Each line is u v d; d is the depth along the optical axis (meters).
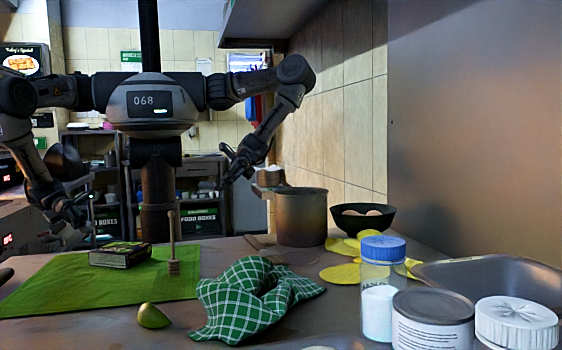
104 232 3.681
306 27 1.571
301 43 1.648
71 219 0.832
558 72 0.528
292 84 0.999
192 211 3.787
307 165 1.661
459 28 0.710
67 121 3.725
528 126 0.578
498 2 0.620
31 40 3.313
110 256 0.719
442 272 0.513
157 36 1.110
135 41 3.867
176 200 1.156
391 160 0.972
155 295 0.596
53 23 3.473
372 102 1.056
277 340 0.463
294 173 1.869
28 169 0.853
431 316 0.350
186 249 0.825
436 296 0.391
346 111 1.227
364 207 0.963
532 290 0.505
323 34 1.388
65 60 3.744
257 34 1.747
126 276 0.679
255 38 1.823
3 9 3.244
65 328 0.507
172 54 3.958
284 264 0.705
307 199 0.806
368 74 1.069
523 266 0.518
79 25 3.740
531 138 0.574
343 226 0.861
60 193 0.882
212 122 4.117
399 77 0.916
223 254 0.791
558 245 0.541
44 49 3.255
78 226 0.849
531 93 0.570
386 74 0.976
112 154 3.598
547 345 0.256
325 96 1.403
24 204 1.527
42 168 0.872
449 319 0.345
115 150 3.509
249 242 0.844
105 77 1.027
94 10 3.756
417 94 0.849
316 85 1.491
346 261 0.728
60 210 0.840
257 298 0.486
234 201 3.862
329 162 1.400
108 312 0.548
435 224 0.811
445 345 0.338
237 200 3.868
